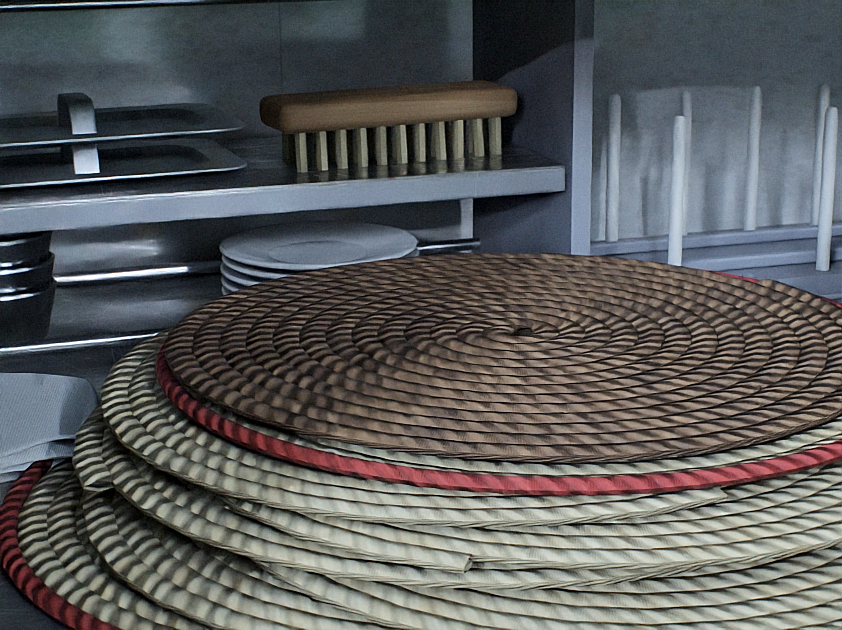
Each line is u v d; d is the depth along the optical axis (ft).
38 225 2.781
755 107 3.480
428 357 2.282
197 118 3.095
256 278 3.166
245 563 1.949
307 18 3.530
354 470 1.939
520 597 1.811
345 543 1.834
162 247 3.560
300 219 3.642
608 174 3.431
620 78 3.795
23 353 2.845
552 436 1.968
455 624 1.742
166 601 1.858
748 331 2.415
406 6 3.592
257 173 3.010
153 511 1.981
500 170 3.019
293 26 3.525
